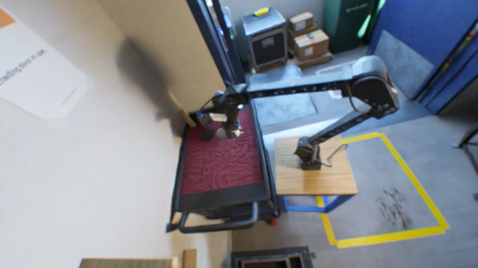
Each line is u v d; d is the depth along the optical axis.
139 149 0.637
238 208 0.983
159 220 0.648
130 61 0.688
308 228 1.212
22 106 0.323
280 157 0.850
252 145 0.803
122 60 0.644
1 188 0.271
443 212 0.992
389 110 0.334
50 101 0.377
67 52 0.439
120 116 0.582
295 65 2.203
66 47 0.438
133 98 0.664
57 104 0.391
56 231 0.335
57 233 0.335
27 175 0.311
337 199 0.839
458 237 0.900
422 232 0.975
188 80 0.911
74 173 0.399
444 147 1.199
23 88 0.330
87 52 0.500
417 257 0.919
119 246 0.464
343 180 0.690
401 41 1.459
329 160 0.759
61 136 0.388
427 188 1.096
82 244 0.376
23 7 0.351
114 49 0.613
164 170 0.756
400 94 1.592
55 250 0.324
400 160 1.260
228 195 0.694
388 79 0.347
